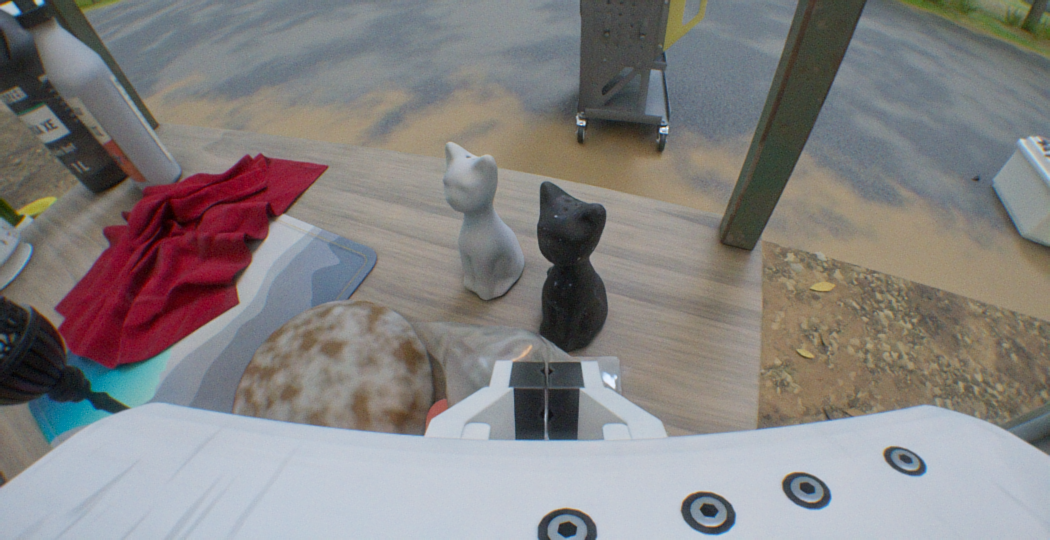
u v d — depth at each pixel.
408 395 0.222
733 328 0.271
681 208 0.346
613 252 0.314
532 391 0.102
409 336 0.252
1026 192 1.418
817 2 0.165
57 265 0.307
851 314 1.179
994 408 0.934
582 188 0.362
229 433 0.060
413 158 0.395
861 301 1.211
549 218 0.192
